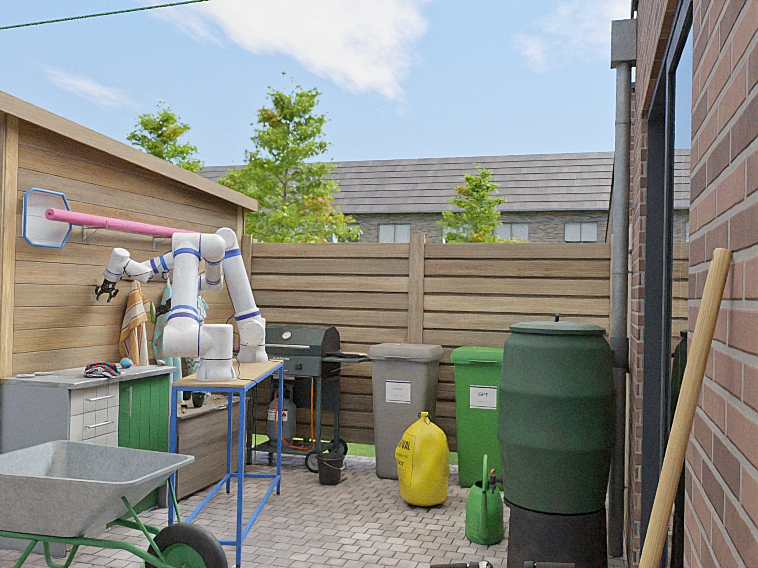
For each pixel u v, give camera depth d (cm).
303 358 534.4
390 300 574.5
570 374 332.5
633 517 320.3
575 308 531.2
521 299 543.2
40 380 362.3
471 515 391.0
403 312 571.0
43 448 341.5
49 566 340.5
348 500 463.0
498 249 549.0
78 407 362.3
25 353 384.1
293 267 600.5
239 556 345.7
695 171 131.7
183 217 527.3
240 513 345.9
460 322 556.9
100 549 367.0
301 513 434.0
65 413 355.1
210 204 563.5
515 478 345.3
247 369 412.7
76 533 291.6
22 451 329.6
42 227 392.4
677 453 93.5
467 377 496.3
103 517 295.3
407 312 570.1
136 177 473.1
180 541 291.4
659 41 227.1
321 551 371.1
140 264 429.7
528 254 542.2
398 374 511.4
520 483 342.8
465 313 558.0
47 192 388.9
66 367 413.9
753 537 78.1
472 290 554.6
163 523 410.9
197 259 385.1
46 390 358.8
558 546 333.2
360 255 582.7
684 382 94.1
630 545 342.2
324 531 402.1
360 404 580.5
